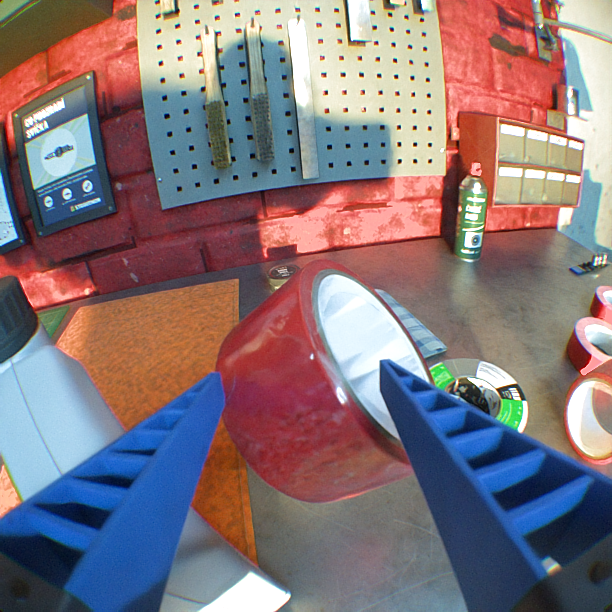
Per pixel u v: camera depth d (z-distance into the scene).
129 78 0.452
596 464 0.222
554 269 0.591
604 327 0.355
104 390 0.397
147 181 0.583
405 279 0.596
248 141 0.559
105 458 0.060
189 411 0.087
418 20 0.454
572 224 0.839
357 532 0.236
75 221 0.558
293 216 0.697
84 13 0.273
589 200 0.799
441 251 0.690
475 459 0.062
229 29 0.425
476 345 0.425
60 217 0.549
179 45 0.422
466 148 0.622
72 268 0.635
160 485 0.059
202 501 0.265
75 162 0.499
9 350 0.087
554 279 0.556
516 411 0.275
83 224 0.586
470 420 0.073
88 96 0.428
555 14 0.420
